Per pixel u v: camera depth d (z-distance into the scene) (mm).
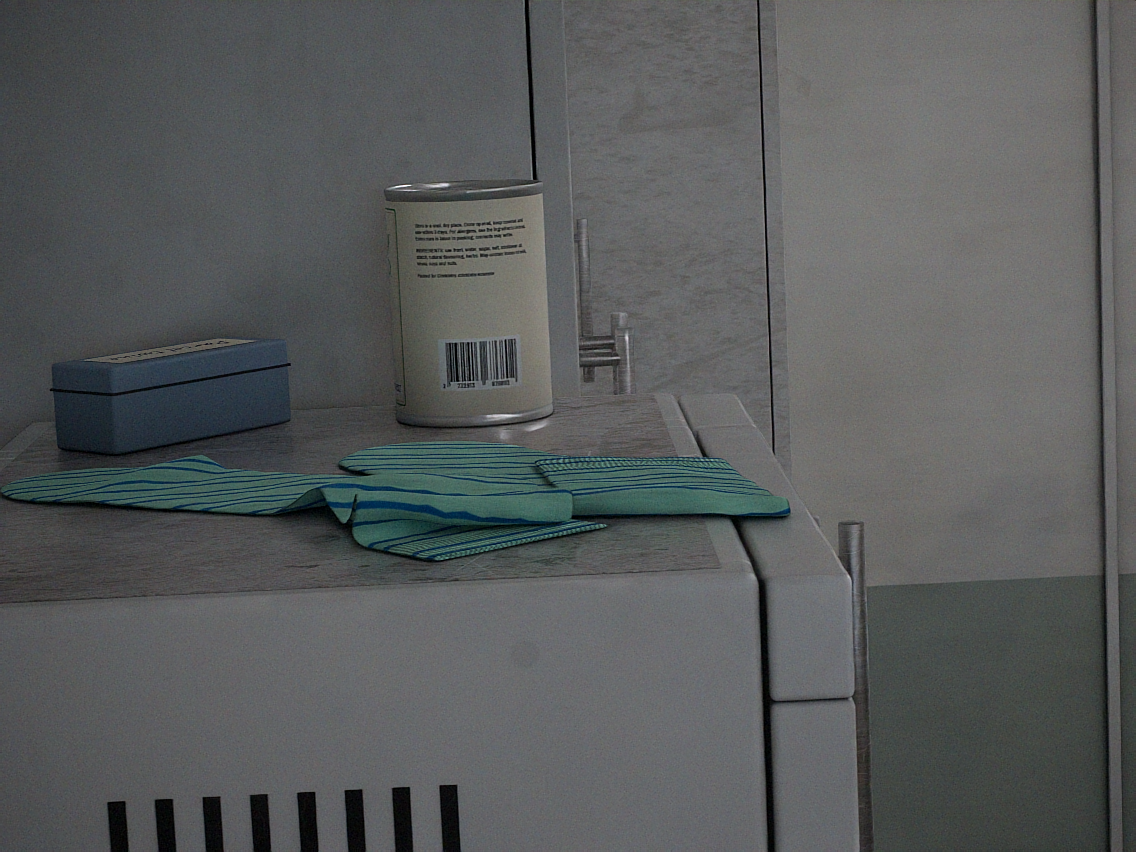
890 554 3565
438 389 1278
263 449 1239
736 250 2886
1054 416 3544
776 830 935
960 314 3522
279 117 1431
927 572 3570
